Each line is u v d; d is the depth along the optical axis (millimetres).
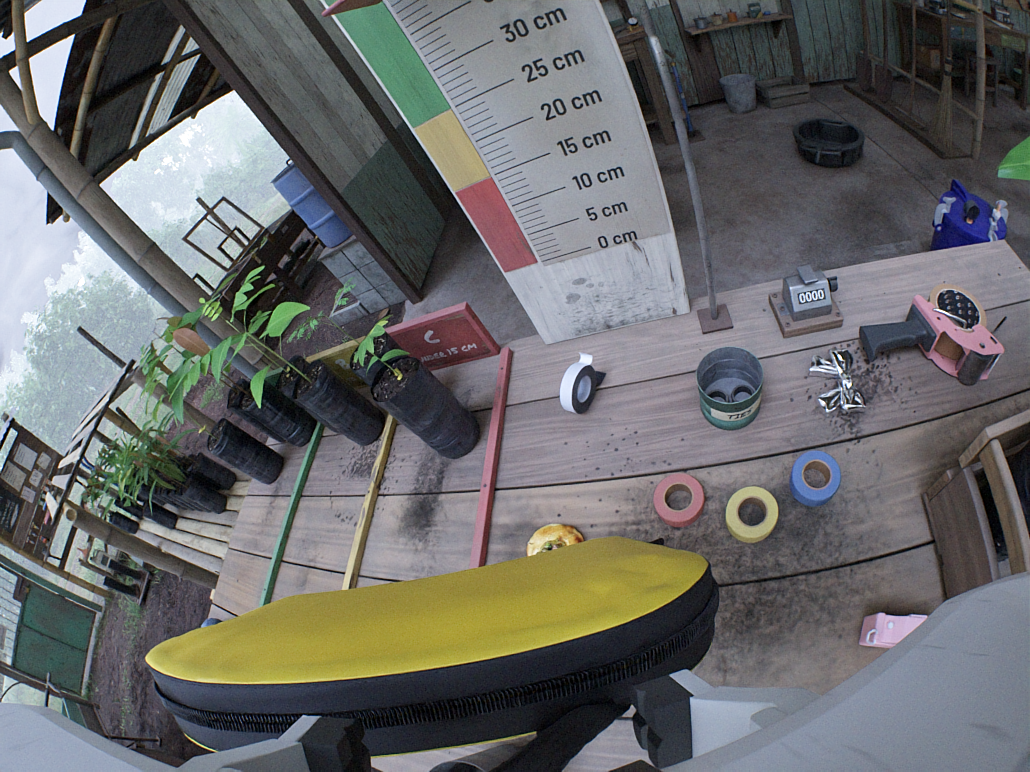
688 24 2073
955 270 383
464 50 344
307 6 1832
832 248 1393
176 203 30204
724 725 55
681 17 2055
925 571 255
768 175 1840
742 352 461
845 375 409
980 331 283
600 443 561
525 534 532
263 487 898
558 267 579
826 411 408
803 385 455
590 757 324
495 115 405
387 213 2453
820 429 413
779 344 505
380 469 723
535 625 109
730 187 1925
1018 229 807
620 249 538
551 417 627
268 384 824
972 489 198
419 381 548
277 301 3832
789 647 302
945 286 343
